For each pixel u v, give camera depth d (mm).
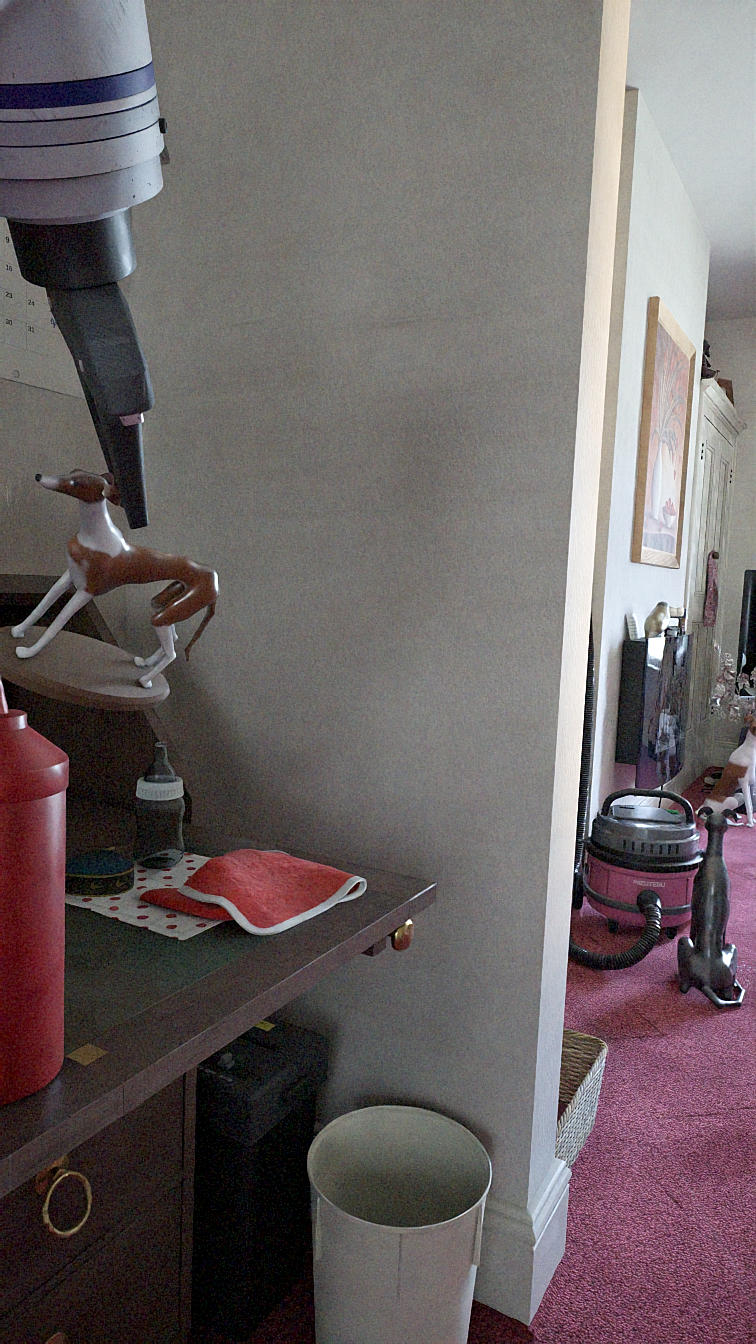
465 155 1166
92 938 686
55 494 1383
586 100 1082
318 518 1320
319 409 1306
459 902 1240
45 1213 841
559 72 1096
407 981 1292
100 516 521
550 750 1158
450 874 1245
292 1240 1241
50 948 482
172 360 1445
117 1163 955
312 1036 1255
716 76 2699
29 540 1348
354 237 1258
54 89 343
